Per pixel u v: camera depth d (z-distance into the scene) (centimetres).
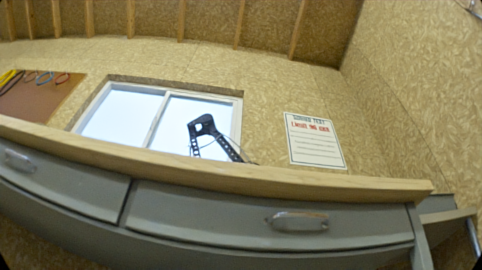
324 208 49.6
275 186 47.8
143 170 46.8
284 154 145.4
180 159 46.8
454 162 87.0
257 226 44.5
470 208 62.7
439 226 61.7
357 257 44.2
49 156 45.4
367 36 196.2
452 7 84.1
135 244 42.3
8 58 184.5
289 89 203.9
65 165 45.1
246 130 156.0
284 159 142.3
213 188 49.2
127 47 222.0
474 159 72.2
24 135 42.9
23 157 38.4
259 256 41.0
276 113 174.9
